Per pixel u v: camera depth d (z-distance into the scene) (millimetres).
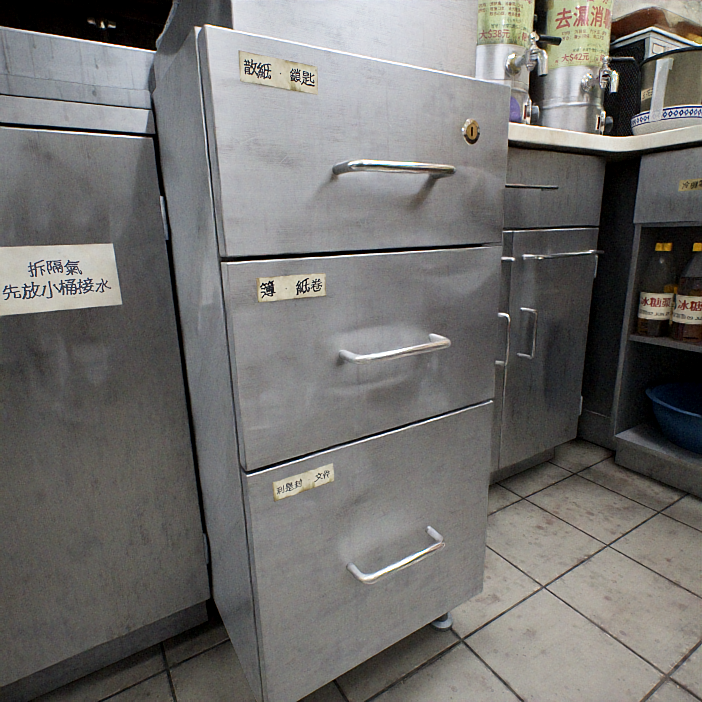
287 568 487
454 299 534
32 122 464
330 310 450
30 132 465
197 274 472
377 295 476
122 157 511
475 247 541
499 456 1039
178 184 481
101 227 514
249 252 396
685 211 947
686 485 1081
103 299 529
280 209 402
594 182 1014
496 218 543
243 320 405
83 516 567
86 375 537
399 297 491
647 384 1211
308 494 481
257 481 446
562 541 926
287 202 404
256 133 378
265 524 461
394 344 501
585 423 1353
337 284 448
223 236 383
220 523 572
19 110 457
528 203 916
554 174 939
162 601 645
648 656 675
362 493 521
